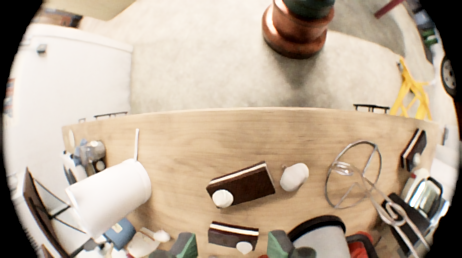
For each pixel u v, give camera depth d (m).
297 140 0.249
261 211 0.292
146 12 1.125
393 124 0.188
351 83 0.909
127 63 1.228
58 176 0.478
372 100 0.877
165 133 0.301
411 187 0.153
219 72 1.128
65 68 0.497
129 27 1.205
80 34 0.518
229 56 1.085
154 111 1.322
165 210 0.355
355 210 0.244
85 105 0.789
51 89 0.404
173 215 0.352
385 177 0.211
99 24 1.309
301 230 0.265
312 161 0.249
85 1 0.527
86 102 0.797
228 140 0.274
